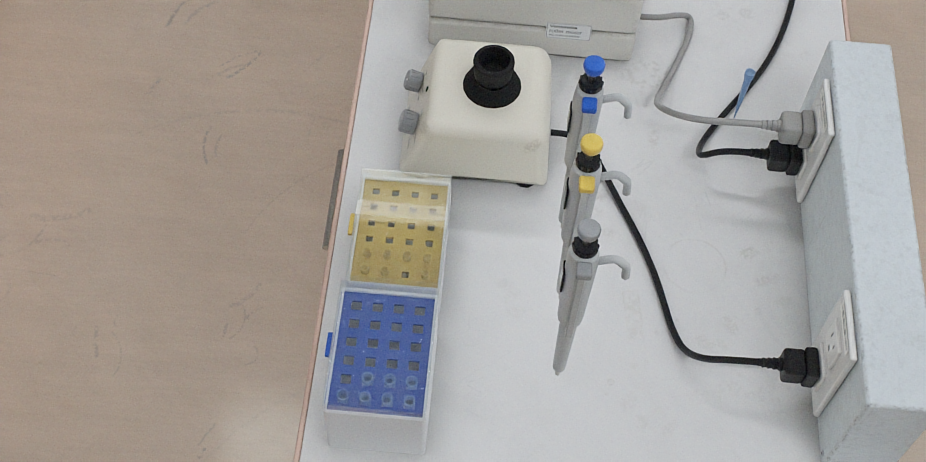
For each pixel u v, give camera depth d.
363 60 1.382
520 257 1.250
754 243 1.268
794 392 1.179
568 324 0.955
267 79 2.445
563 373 1.182
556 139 1.331
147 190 2.295
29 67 2.442
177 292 2.182
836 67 1.215
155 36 2.495
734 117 1.355
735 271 1.250
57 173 2.309
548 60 1.278
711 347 1.202
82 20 2.511
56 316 2.148
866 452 1.100
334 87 2.440
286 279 2.203
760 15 1.437
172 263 2.213
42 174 2.306
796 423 1.162
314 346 1.189
